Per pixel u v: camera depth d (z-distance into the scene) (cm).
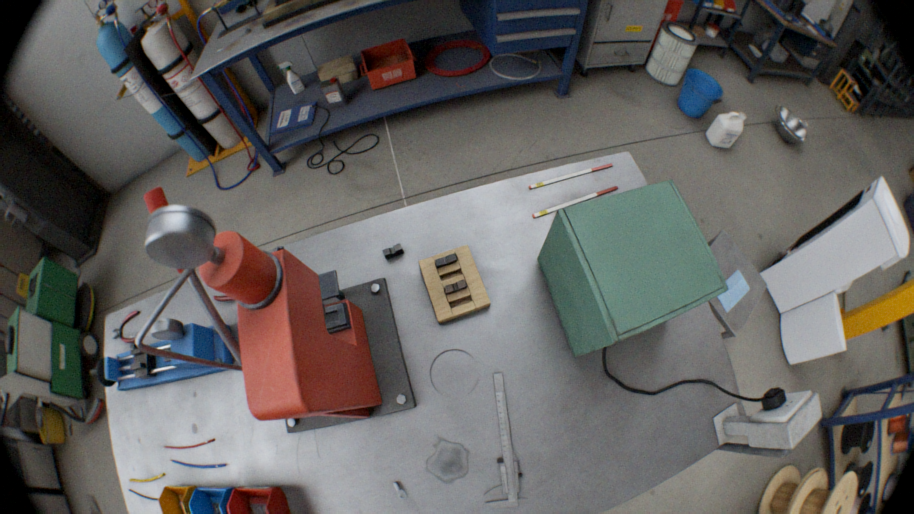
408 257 65.8
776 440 30.6
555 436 51.9
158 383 55.9
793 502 72.1
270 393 28.6
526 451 51.3
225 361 56.8
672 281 40.6
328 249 67.6
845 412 92.2
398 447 52.7
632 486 46.9
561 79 183.6
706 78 171.9
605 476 48.3
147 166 200.6
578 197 68.9
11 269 118.6
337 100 171.6
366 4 109.0
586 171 70.9
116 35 85.9
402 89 178.7
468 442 52.5
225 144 191.6
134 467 48.4
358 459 52.0
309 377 31.6
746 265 100.6
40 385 79.7
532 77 176.4
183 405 55.6
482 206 69.2
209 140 187.6
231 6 129.0
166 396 56.3
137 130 167.6
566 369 56.1
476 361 57.7
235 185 183.2
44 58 59.6
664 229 43.5
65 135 121.5
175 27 110.7
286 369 29.5
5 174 68.4
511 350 58.1
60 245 148.0
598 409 53.0
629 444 50.0
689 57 172.0
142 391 56.5
